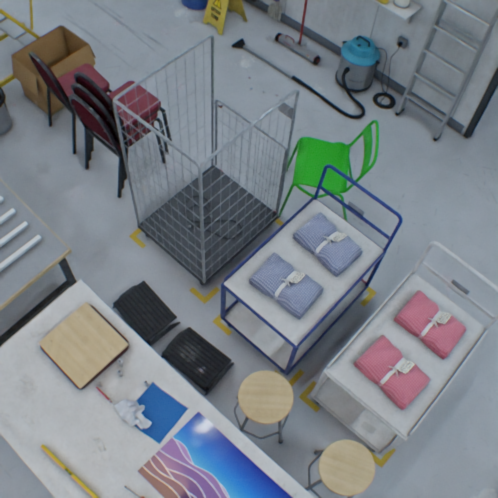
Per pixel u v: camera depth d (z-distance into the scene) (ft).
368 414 11.678
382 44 16.348
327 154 13.906
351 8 16.235
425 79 15.153
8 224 11.954
